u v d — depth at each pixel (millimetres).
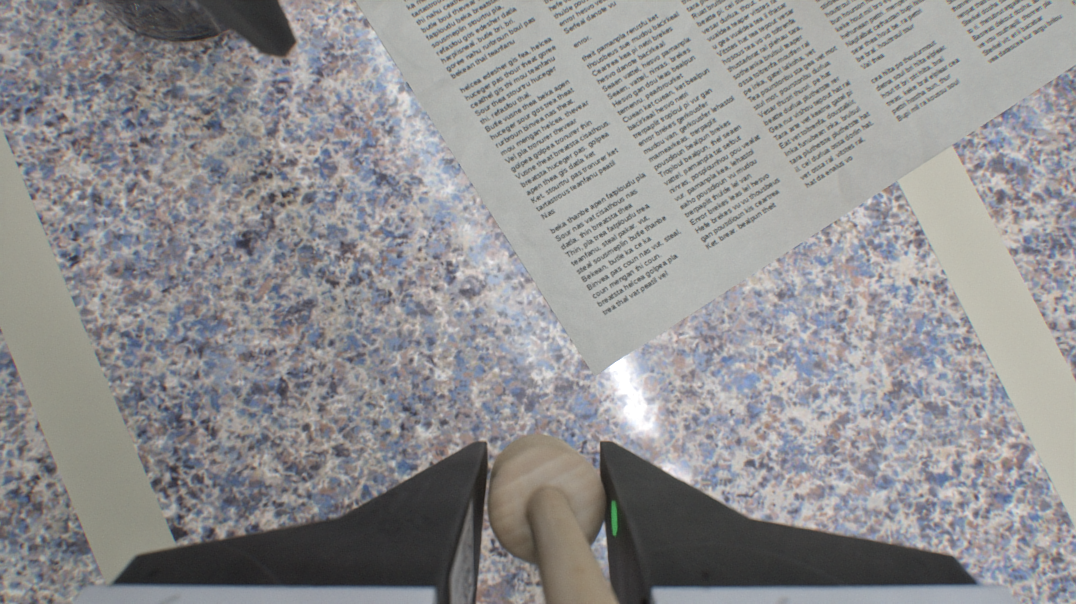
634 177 241
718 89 246
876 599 67
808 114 246
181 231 234
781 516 232
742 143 244
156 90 238
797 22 249
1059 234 246
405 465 229
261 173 237
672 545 81
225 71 240
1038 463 238
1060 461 238
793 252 242
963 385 239
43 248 231
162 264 232
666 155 242
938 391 239
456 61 243
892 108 248
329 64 241
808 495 233
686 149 243
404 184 238
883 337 240
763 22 249
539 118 242
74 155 235
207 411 228
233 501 226
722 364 237
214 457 227
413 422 230
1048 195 248
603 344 235
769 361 237
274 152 238
